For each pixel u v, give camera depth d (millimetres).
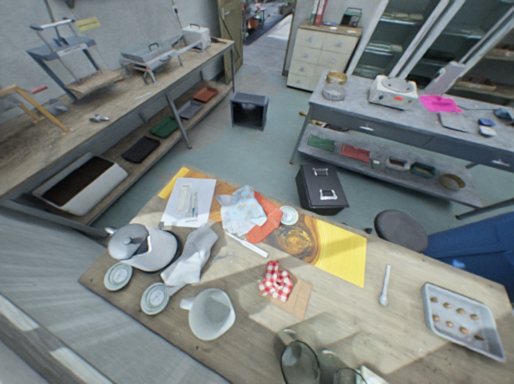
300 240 726
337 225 770
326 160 1924
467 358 532
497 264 1074
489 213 1814
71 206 1324
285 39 4766
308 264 675
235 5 2680
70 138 1116
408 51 2099
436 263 689
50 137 1117
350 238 737
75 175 1497
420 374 510
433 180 1775
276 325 566
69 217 1429
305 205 1662
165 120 2134
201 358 518
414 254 707
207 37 1992
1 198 875
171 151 2213
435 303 609
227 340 542
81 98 1344
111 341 424
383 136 1393
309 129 2200
